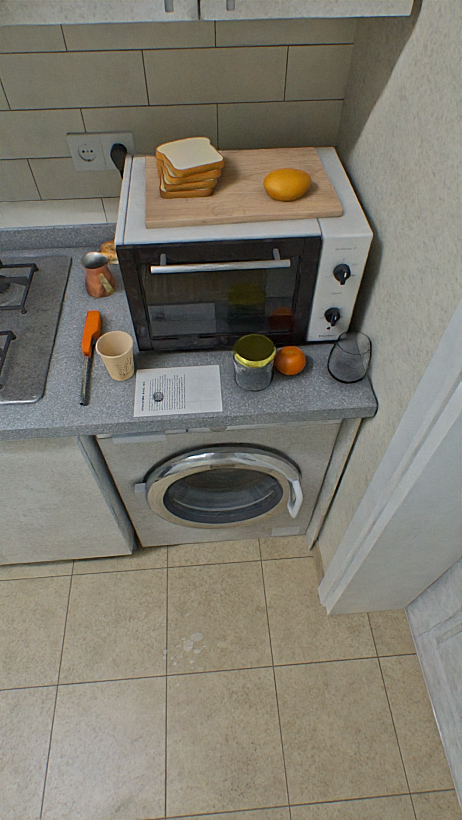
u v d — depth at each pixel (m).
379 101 0.854
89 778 1.293
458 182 0.612
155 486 1.224
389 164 0.827
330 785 1.284
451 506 0.902
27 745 1.337
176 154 0.862
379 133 0.863
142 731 1.357
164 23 0.919
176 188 0.852
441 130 0.646
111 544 1.484
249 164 0.946
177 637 1.508
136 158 0.994
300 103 1.052
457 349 0.610
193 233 0.825
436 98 0.654
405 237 0.780
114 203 1.203
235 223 0.844
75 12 0.648
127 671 1.450
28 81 0.978
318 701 1.402
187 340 0.990
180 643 1.497
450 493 0.854
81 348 1.043
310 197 0.869
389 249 0.850
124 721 1.372
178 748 1.333
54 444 1.013
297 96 1.040
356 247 0.843
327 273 0.884
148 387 0.975
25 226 1.234
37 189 1.160
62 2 0.639
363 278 0.998
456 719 1.258
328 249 0.842
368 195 0.938
